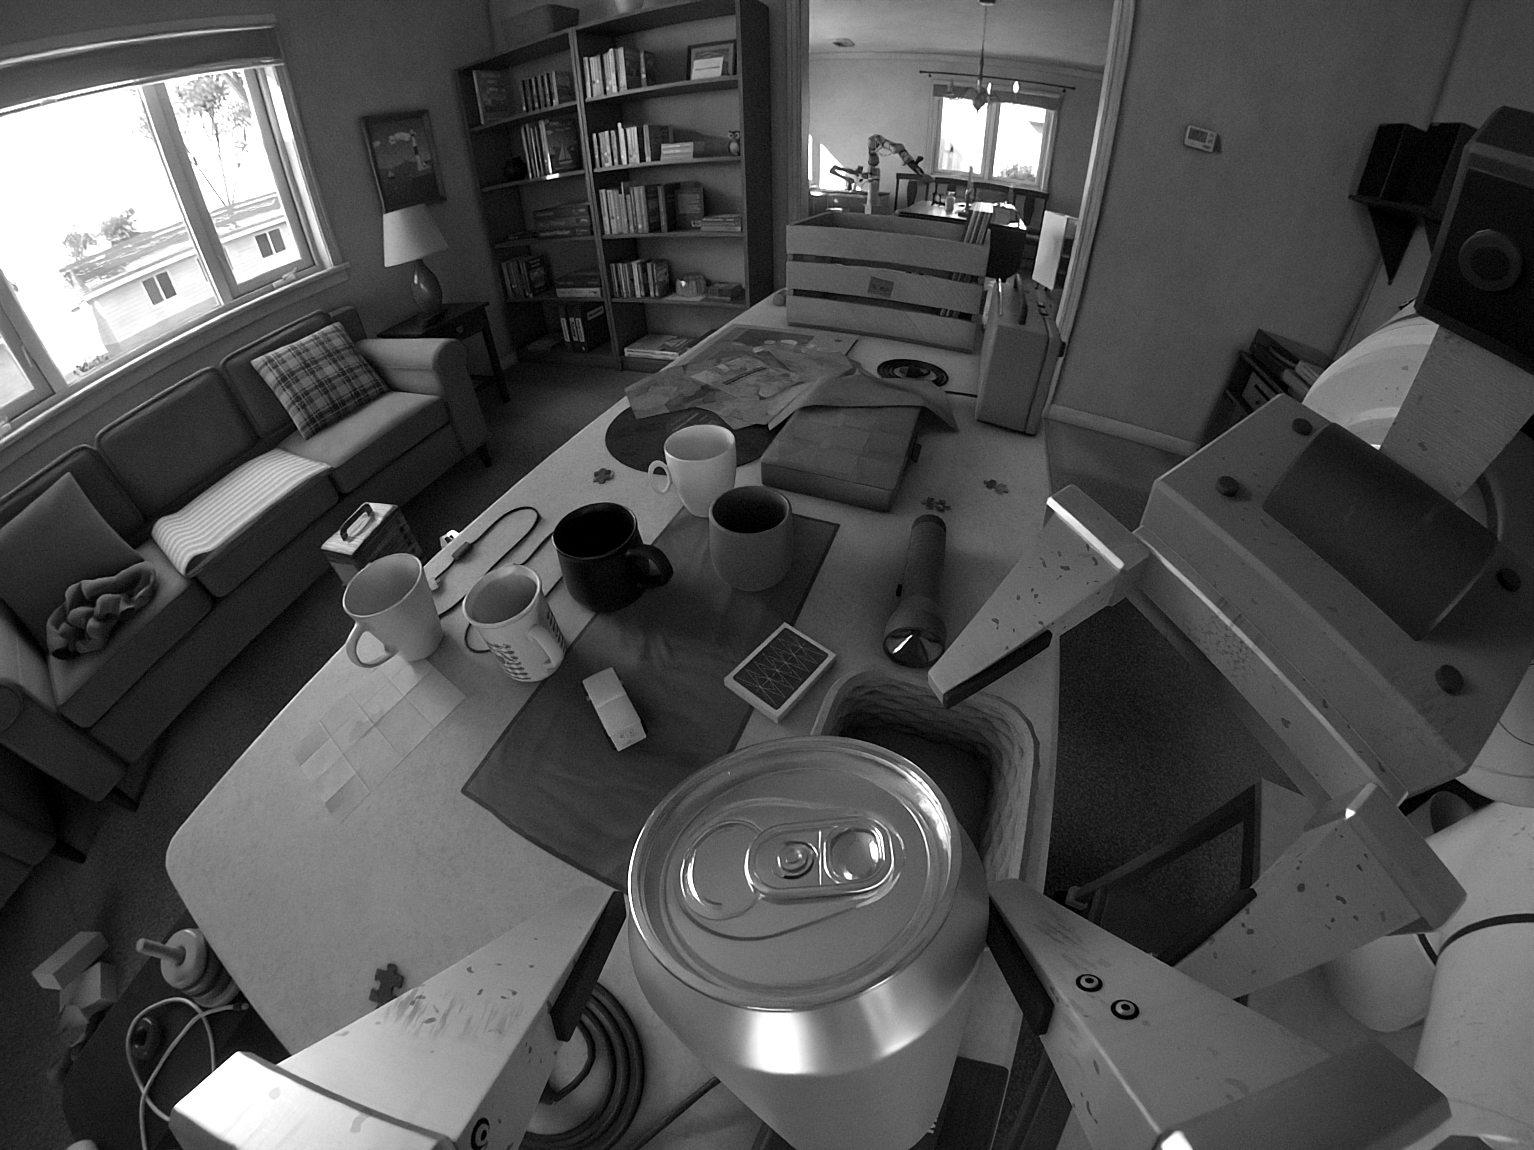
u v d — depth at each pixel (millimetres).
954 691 115
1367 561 69
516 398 2704
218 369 1430
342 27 1318
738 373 968
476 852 349
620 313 2707
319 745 407
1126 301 1889
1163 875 862
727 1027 56
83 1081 236
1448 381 59
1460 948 147
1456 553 54
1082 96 3928
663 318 2900
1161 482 107
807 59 1790
